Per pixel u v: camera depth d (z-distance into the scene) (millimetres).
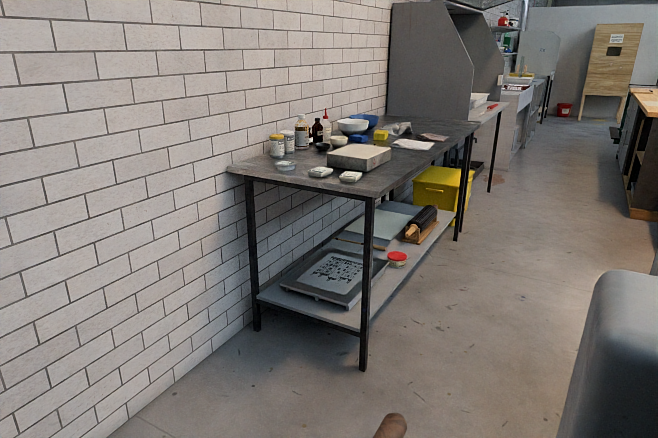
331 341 2234
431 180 3638
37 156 1281
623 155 4935
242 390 1915
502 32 7025
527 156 5955
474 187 4651
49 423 1465
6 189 1226
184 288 1900
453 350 2175
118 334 1643
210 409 1815
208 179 1907
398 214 3266
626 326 203
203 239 1947
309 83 2462
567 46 9089
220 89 1872
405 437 1692
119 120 1488
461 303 2569
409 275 2875
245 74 1991
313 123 2576
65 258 1410
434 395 1896
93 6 1343
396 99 3403
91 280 1505
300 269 2348
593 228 3633
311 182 1783
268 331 2308
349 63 2826
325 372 2023
